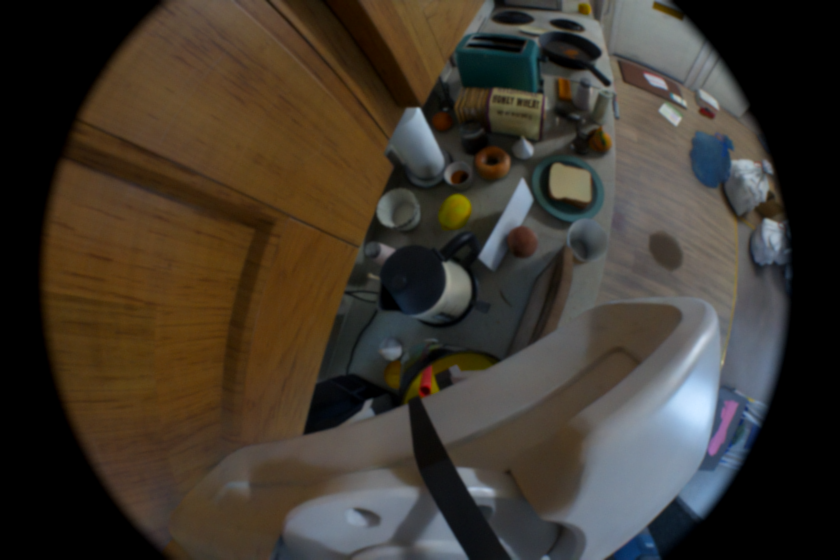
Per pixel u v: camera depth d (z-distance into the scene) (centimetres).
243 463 6.5
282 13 5.1
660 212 105.0
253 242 8.7
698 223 89.2
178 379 6.0
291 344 11.5
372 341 65.0
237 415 8.9
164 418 5.0
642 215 111.1
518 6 65.9
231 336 8.6
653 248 106.1
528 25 62.2
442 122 62.9
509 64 45.2
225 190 6.3
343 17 7.3
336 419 40.5
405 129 45.1
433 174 63.2
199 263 6.5
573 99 53.2
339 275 13.6
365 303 67.5
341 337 68.8
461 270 50.3
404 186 68.9
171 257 5.4
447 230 62.2
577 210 49.6
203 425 7.3
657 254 104.4
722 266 76.2
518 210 52.3
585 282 48.1
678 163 97.2
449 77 70.6
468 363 15.9
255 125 6.2
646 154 110.3
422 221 65.0
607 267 118.6
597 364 5.4
